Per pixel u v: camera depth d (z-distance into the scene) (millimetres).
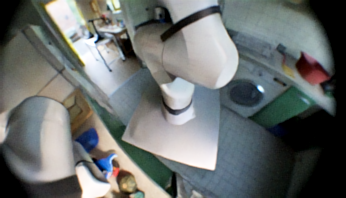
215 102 481
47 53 399
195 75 155
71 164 78
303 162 481
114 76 2046
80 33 4895
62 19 3567
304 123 728
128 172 319
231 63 125
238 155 941
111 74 2105
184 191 414
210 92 520
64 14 3525
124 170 323
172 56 161
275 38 688
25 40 257
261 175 725
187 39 124
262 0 547
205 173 900
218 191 753
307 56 439
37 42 321
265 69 635
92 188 136
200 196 324
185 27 115
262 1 554
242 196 652
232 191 717
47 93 489
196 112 463
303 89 412
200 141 382
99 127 444
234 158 932
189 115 417
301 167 471
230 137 1090
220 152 1009
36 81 398
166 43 160
